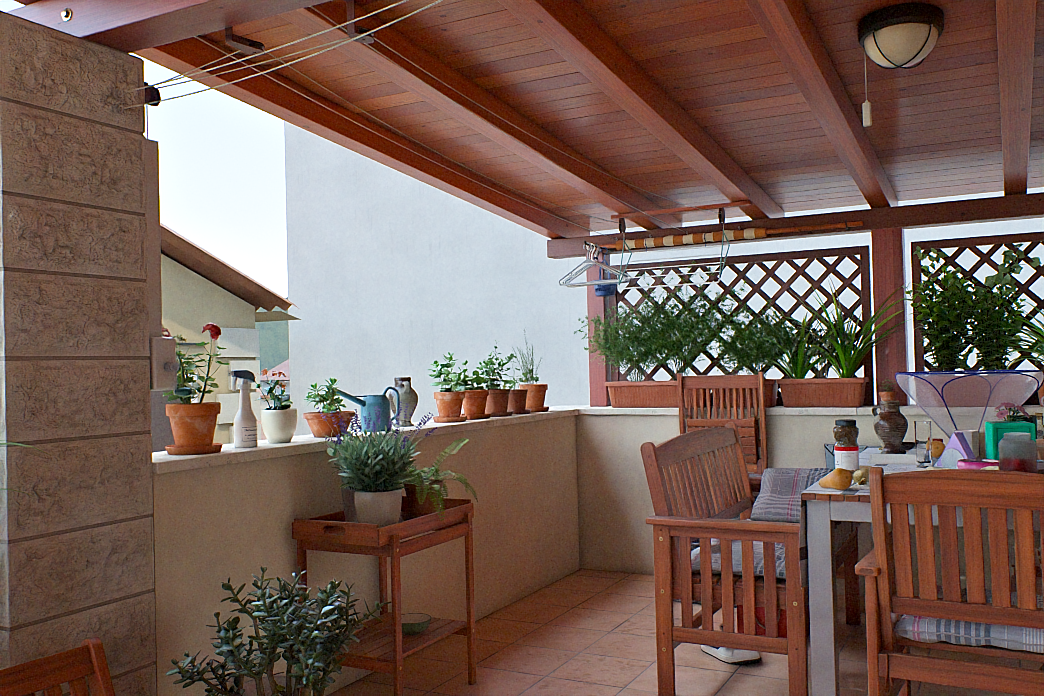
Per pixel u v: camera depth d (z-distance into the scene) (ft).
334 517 11.123
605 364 18.222
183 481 9.351
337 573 11.419
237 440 10.417
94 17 8.361
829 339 15.434
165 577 9.118
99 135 8.539
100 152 8.549
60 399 8.105
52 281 8.104
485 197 15.978
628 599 15.333
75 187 8.304
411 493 11.326
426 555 13.147
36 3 8.740
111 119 8.691
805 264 16.608
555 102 12.338
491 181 16.185
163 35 8.448
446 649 12.867
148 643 8.864
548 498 16.627
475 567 14.321
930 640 8.036
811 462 15.782
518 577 15.540
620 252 18.286
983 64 10.902
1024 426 10.015
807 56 9.794
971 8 9.507
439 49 10.705
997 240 15.157
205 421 9.804
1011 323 14.664
